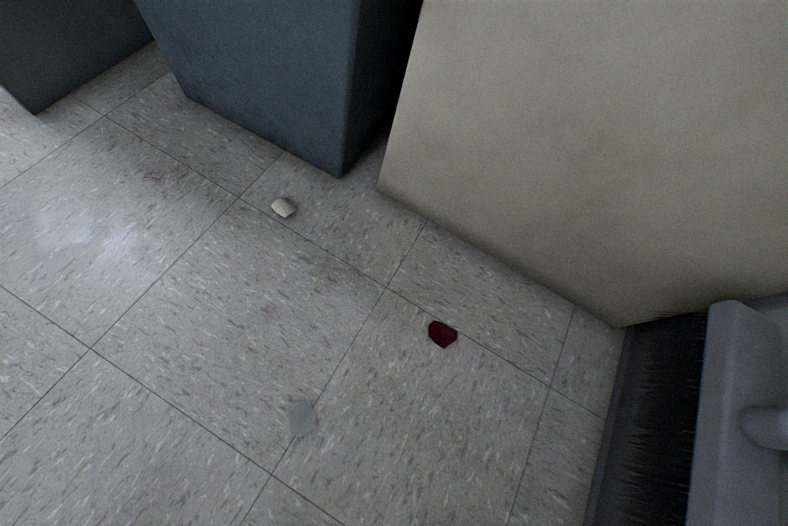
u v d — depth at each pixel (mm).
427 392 485
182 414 431
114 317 466
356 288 533
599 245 443
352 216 585
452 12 312
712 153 293
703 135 286
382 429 457
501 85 342
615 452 471
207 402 441
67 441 404
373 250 565
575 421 498
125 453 407
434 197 544
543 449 476
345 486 425
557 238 473
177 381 446
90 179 544
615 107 304
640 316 512
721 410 313
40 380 425
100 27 591
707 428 316
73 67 588
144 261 503
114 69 642
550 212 442
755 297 383
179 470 408
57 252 491
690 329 404
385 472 437
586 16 264
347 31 347
